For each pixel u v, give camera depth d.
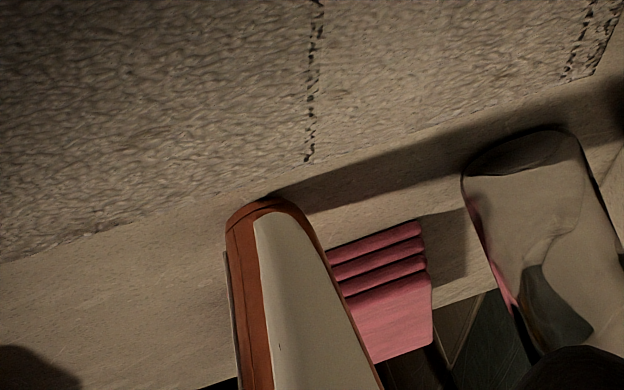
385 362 1.334
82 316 0.531
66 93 0.359
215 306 0.575
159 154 0.412
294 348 0.464
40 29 0.328
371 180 0.506
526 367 0.861
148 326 0.569
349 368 0.466
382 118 0.444
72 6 0.323
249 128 0.417
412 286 0.558
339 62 0.398
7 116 0.360
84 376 0.600
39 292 0.493
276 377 0.463
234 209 0.486
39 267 0.473
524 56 0.439
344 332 0.471
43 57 0.340
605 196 0.598
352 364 0.467
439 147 0.500
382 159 0.491
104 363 0.593
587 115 0.522
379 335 0.603
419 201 0.544
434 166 0.515
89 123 0.379
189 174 0.432
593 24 0.434
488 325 0.917
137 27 0.342
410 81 0.426
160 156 0.413
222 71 0.378
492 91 0.455
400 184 0.520
